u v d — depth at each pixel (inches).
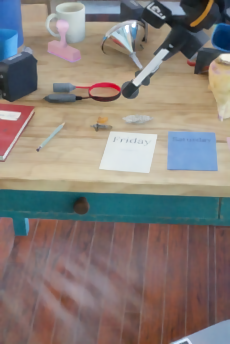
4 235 100.63
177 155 62.42
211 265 94.59
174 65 76.06
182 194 59.85
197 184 59.18
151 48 79.48
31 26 85.31
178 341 75.82
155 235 99.84
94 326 86.49
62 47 77.72
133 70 75.35
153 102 69.89
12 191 64.22
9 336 85.40
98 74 74.82
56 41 79.12
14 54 75.14
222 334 76.36
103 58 77.78
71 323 86.97
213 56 71.98
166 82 73.07
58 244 98.86
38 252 97.63
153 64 58.52
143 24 75.91
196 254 96.42
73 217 65.42
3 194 64.51
